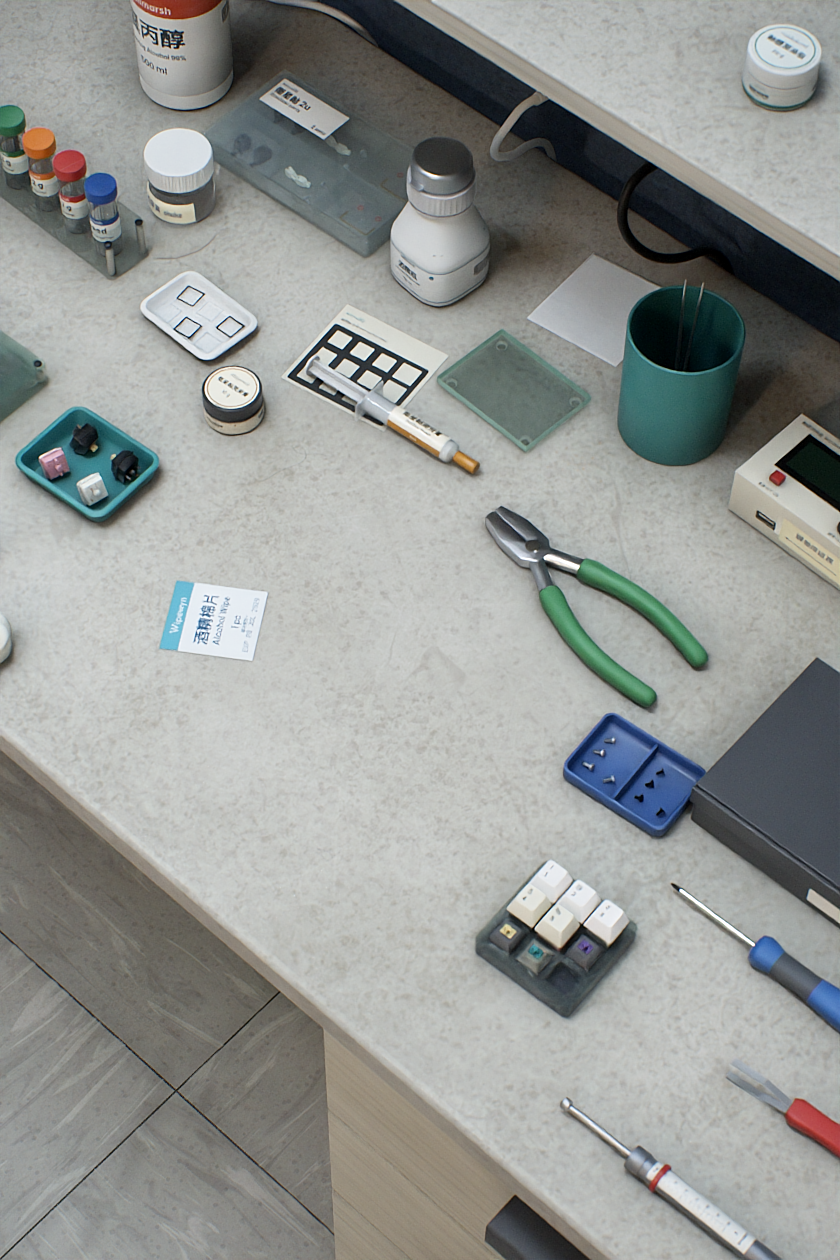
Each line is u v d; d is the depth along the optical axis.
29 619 1.406
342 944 1.288
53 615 1.408
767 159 1.211
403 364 1.523
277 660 1.392
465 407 1.504
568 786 1.346
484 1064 1.249
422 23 1.687
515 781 1.348
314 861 1.316
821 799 1.298
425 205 1.490
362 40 1.696
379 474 1.472
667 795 1.341
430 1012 1.265
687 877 1.314
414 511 1.456
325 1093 2.028
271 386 1.511
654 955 1.287
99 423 1.474
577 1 1.277
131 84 1.667
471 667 1.391
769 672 1.392
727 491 1.468
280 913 1.298
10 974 2.087
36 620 1.406
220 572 1.428
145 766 1.350
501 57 1.265
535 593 1.422
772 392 1.514
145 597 1.416
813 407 1.508
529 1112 1.234
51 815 2.179
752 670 1.393
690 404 1.427
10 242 1.579
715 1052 1.255
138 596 1.417
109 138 1.636
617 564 1.435
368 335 1.536
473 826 1.331
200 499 1.459
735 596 1.423
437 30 1.680
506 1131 1.228
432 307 1.551
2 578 1.423
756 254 1.588
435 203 1.485
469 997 1.271
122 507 1.455
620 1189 1.211
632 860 1.320
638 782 1.346
